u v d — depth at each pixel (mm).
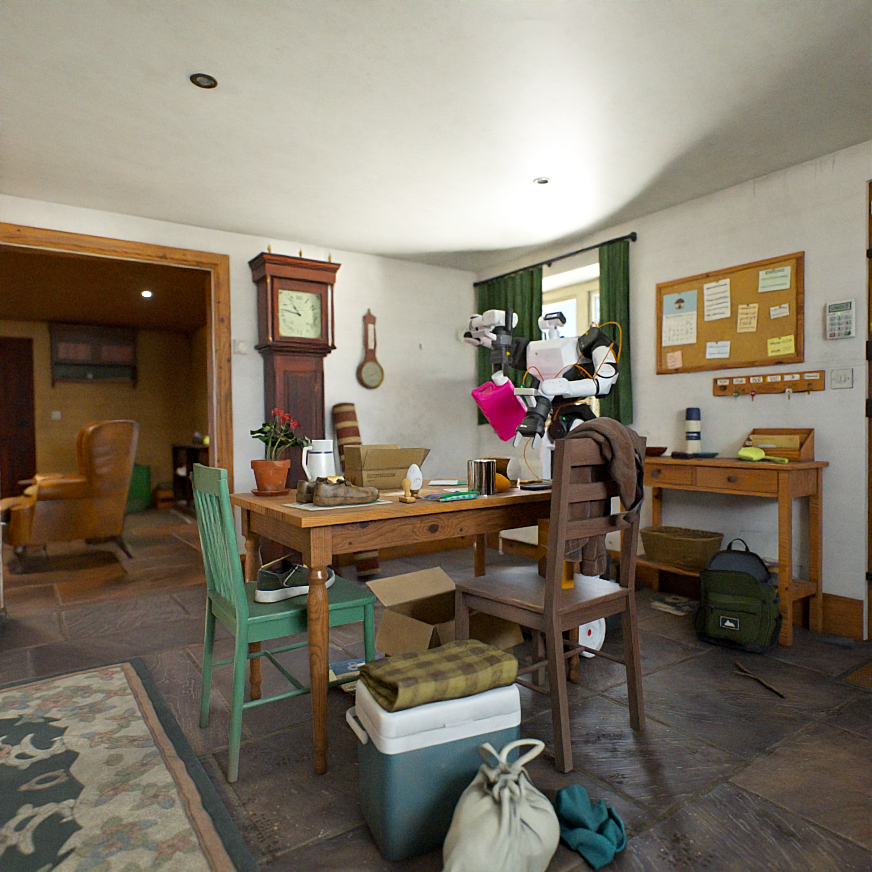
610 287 3769
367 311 4411
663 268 3557
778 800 1610
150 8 1787
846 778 1702
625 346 3718
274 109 2367
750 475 2810
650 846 1441
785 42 1987
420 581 2721
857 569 2771
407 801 1402
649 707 2139
